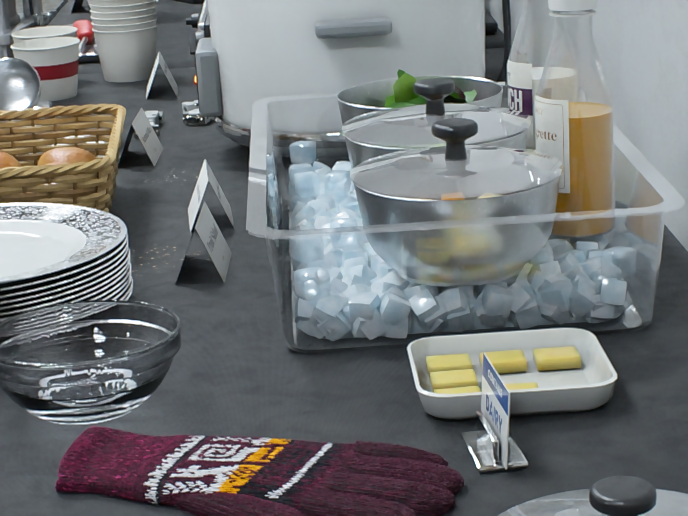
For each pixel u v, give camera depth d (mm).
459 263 1264
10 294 1276
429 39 1802
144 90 2355
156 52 2662
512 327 1311
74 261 1318
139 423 1163
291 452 1063
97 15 2403
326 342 1302
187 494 1021
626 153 1901
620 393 1166
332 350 1284
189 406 1188
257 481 1025
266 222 1648
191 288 1455
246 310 1389
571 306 1288
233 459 1056
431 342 1233
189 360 1280
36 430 1161
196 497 1016
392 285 1316
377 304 1285
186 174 1859
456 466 1064
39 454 1120
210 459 1057
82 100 2310
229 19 1833
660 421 1115
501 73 2130
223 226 1643
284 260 1520
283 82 1806
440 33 1810
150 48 2427
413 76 1803
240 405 1185
